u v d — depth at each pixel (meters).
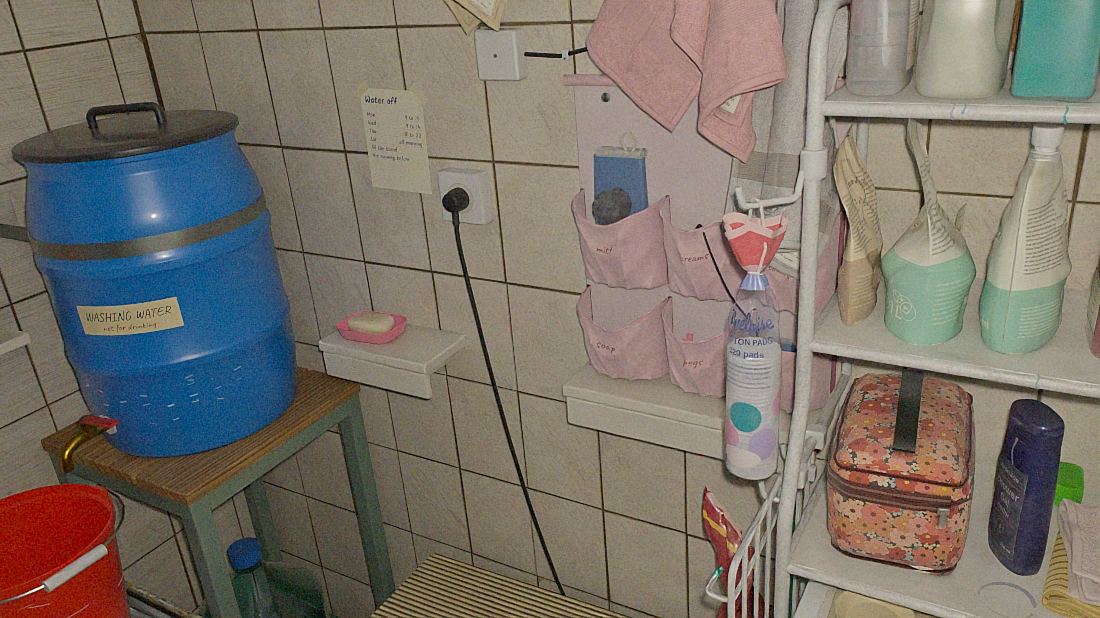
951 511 0.868
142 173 1.289
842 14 0.880
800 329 0.895
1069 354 0.828
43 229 1.306
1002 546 0.916
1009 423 0.887
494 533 1.673
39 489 1.418
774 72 0.908
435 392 1.604
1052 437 0.841
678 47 1.033
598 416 1.295
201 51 1.572
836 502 0.922
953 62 0.748
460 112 1.329
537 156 1.287
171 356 1.373
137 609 1.521
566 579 1.618
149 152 1.274
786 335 1.184
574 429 1.461
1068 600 0.855
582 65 1.192
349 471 1.741
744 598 0.924
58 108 1.522
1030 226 0.782
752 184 1.066
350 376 1.517
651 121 1.164
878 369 1.142
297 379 1.638
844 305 0.919
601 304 1.324
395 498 1.793
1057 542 0.942
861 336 0.897
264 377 1.488
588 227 1.183
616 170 1.191
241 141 1.611
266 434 1.510
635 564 1.510
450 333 1.510
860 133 1.010
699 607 1.472
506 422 1.483
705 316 1.238
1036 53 0.717
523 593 1.591
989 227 1.005
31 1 1.457
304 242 1.630
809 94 0.800
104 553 1.258
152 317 1.341
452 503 1.704
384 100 1.394
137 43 1.632
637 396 1.256
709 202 1.166
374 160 1.456
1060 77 0.715
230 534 2.000
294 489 1.975
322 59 1.431
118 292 1.318
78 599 1.269
